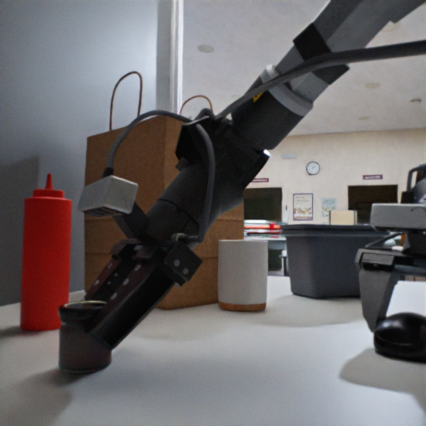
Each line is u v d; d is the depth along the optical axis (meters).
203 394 0.293
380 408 0.272
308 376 0.334
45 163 0.751
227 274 0.630
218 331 0.491
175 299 0.638
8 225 0.666
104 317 0.319
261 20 4.545
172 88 1.307
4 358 0.374
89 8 0.887
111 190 0.322
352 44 0.338
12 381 0.315
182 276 0.319
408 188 0.438
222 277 0.638
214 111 7.832
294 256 0.811
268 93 0.364
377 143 9.049
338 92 6.744
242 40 5.009
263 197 12.906
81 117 0.858
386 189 11.931
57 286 0.491
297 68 0.335
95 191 0.348
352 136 9.201
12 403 0.274
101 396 0.287
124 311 0.343
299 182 9.469
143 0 1.135
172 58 1.313
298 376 0.334
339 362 0.373
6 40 0.664
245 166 0.398
